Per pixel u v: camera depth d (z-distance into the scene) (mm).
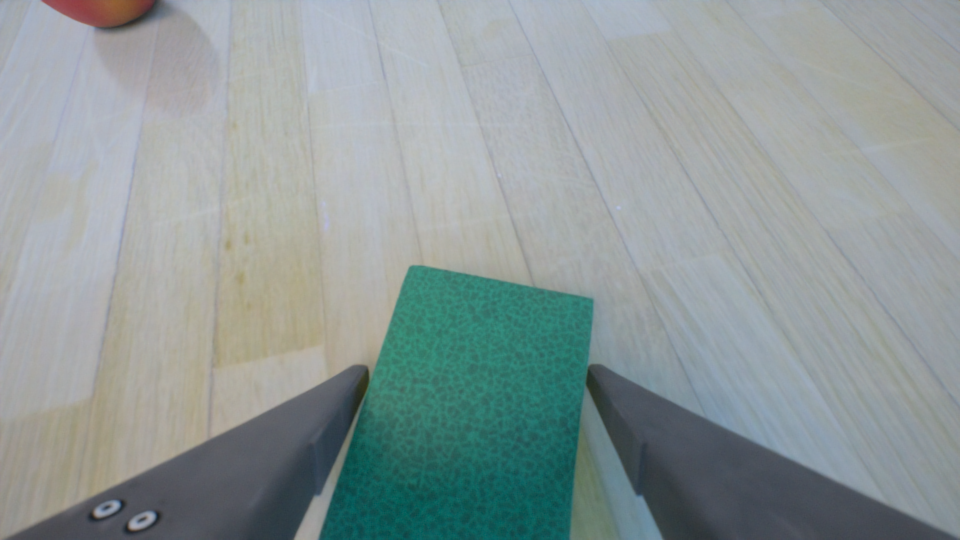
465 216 157
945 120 174
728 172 164
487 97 186
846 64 191
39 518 114
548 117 180
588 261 147
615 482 115
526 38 205
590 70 193
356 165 170
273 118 183
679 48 199
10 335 139
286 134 179
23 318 142
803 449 118
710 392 126
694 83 187
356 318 139
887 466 116
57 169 172
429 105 185
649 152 170
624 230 153
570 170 166
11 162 175
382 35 208
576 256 148
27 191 167
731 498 63
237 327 139
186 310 142
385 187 164
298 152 174
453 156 171
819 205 156
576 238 152
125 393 129
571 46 201
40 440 124
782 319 136
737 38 201
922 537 55
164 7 223
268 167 170
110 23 207
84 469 120
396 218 157
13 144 179
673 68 192
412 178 166
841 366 128
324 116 183
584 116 180
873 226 151
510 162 169
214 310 142
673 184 162
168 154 175
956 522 109
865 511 60
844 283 141
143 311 142
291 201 162
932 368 128
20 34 215
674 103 182
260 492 66
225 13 220
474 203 160
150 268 150
